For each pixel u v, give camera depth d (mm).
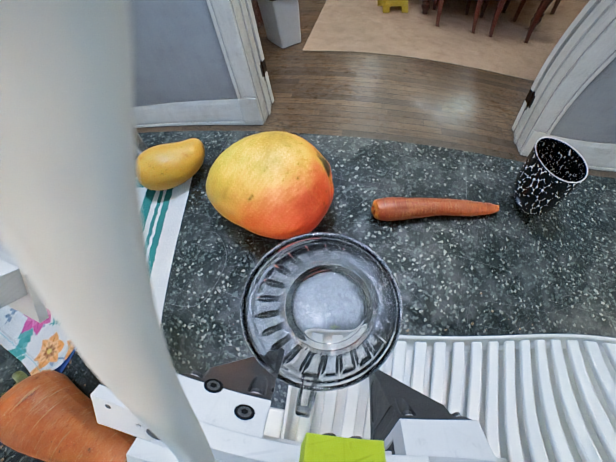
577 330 268
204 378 117
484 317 296
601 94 1089
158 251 378
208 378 118
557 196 280
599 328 266
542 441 203
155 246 382
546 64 1181
